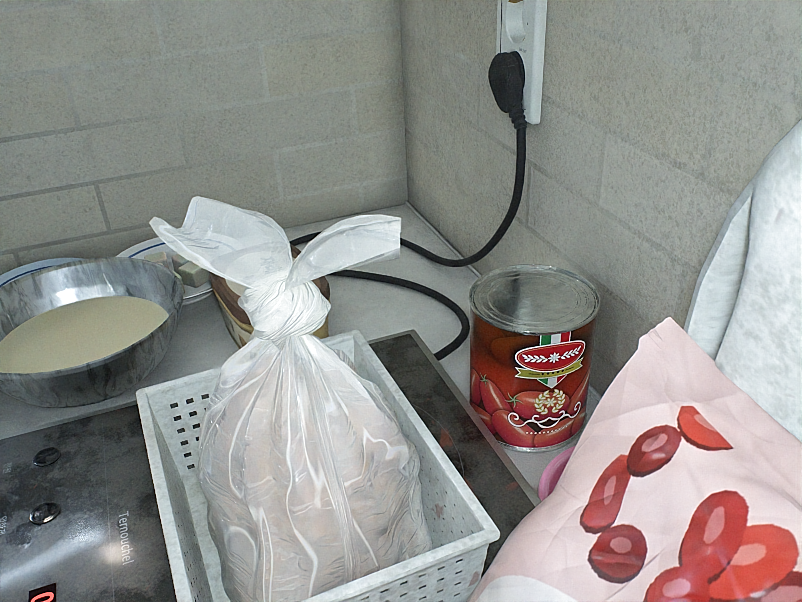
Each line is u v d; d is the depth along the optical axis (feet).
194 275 2.698
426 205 3.142
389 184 3.277
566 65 1.917
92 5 2.514
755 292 0.873
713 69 1.447
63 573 1.527
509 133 2.296
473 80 2.444
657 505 0.865
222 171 2.968
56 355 2.226
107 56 2.608
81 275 2.486
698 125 1.521
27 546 1.591
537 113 2.090
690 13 1.469
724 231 1.000
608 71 1.759
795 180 0.818
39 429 1.916
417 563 1.170
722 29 1.402
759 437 0.862
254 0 2.695
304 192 3.145
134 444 1.851
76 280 2.485
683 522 0.828
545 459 1.939
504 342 1.802
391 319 2.539
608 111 1.795
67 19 2.507
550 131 2.067
